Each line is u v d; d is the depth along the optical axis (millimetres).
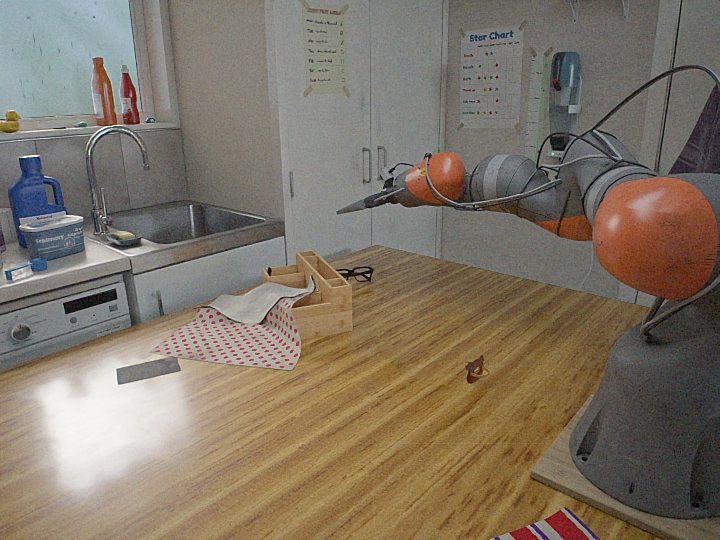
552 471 753
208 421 910
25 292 1198
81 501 722
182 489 748
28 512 699
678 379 640
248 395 991
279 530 674
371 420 909
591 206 857
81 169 1824
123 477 771
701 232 570
